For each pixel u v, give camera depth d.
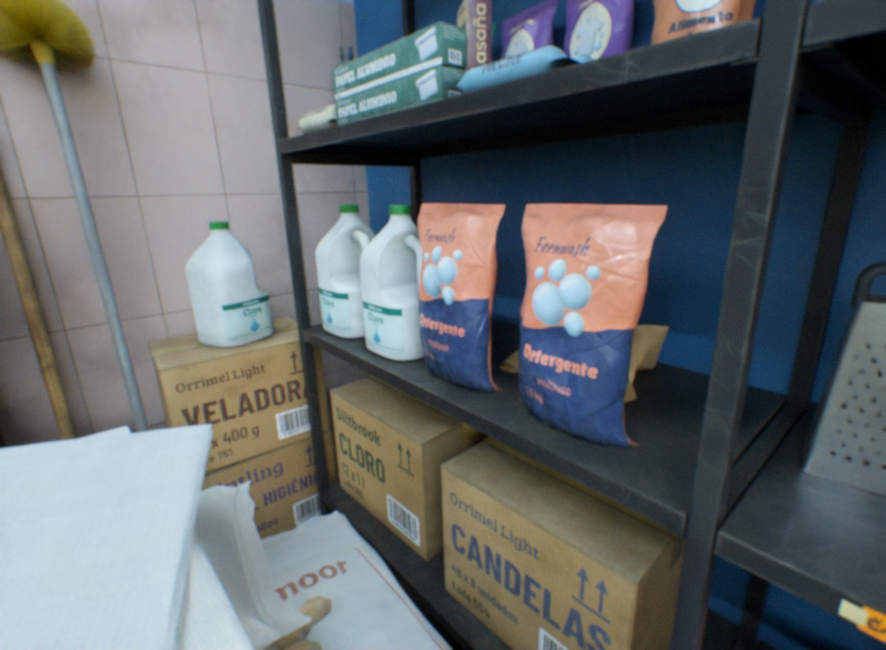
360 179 1.481
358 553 0.740
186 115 1.127
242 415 1.088
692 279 0.789
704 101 0.636
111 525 0.397
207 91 1.147
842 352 0.475
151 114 1.080
